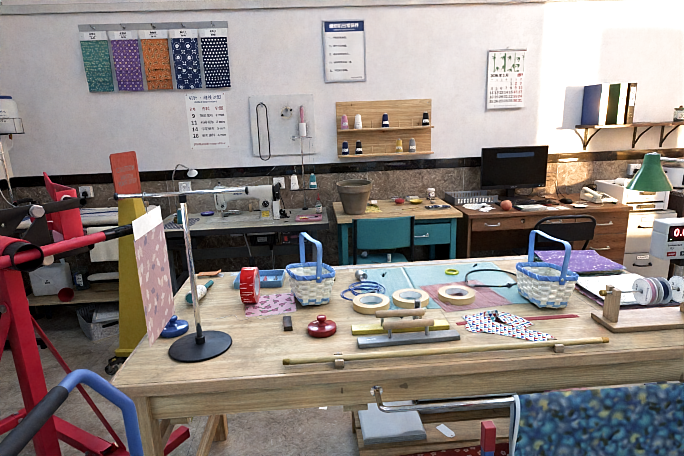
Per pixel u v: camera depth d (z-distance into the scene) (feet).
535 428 3.816
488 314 4.628
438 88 11.472
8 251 4.008
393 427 5.892
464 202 11.446
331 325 4.476
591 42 11.454
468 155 11.946
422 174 11.920
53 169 11.309
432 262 6.468
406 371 3.832
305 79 11.198
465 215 10.331
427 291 5.419
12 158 11.179
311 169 11.654
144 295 3.801
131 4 10.447
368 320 4.720
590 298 5.045
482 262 6.397
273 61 11.045
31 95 10.857
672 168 11.421
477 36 11.229
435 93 11.497
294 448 6.565
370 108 11.432
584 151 12.137
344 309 5.012
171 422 4.025
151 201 11.605
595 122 11.276
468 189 12.106
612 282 5.251
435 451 5.359
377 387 3.980
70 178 11.296
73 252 5.281
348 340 4.313
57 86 10.848
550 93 11.696
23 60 10.660
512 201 11.144
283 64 11.077
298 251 11.316
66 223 5.519
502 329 4.398
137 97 11.032
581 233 9.289
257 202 11.800
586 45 11.463
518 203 10.900
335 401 4.002
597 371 4.113
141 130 11.226
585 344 4.011
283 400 3.963
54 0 10.399
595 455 3.922
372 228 9.089
